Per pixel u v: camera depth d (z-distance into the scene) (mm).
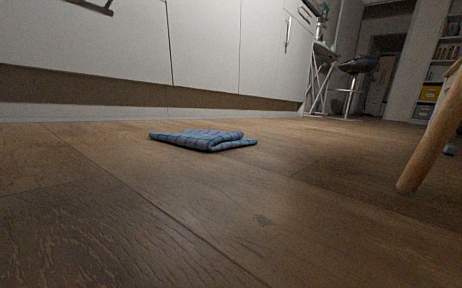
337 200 261
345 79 3799
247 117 1321
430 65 3162
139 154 366
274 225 195
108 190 229
